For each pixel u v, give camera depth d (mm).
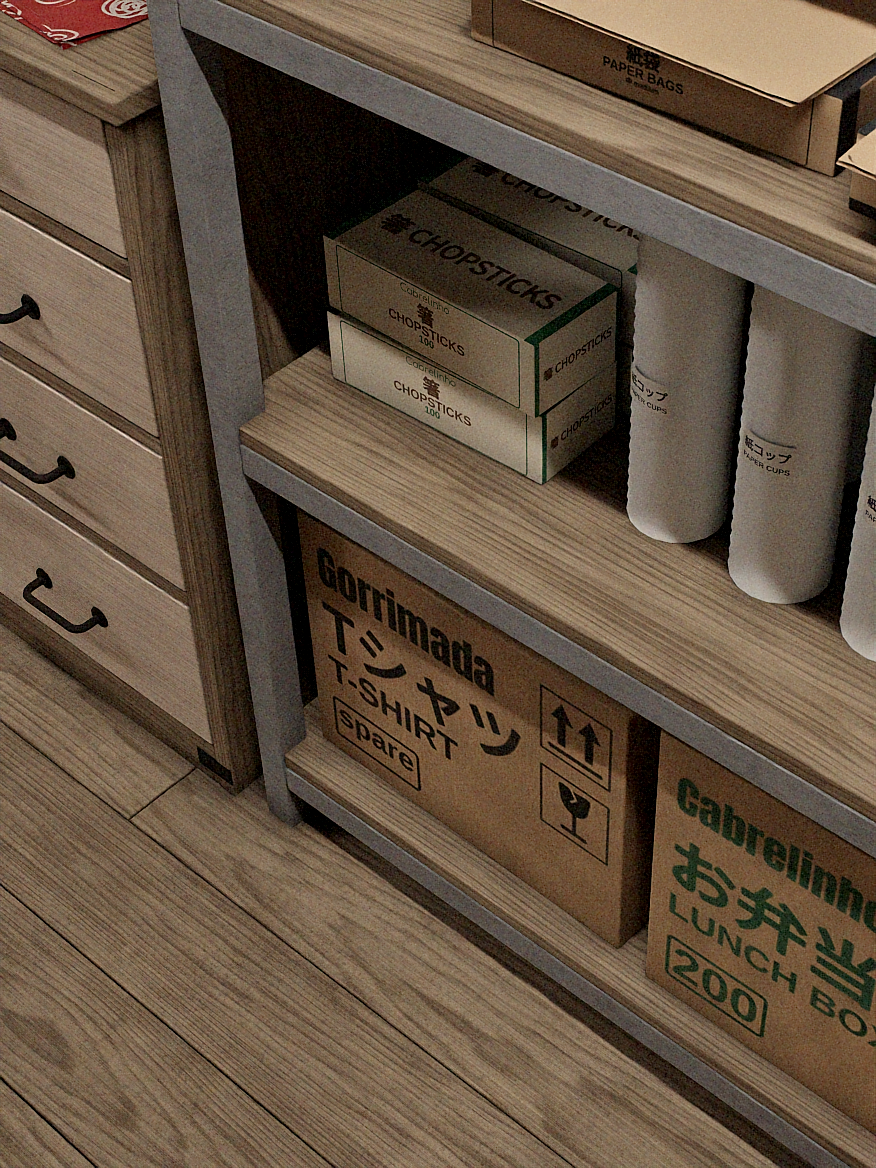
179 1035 1794
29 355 1775
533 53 1197
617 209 1150
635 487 1476
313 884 1913
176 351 1620
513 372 1476
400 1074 1753
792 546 1393
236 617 1856
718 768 1441
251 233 1623
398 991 1818
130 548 1848
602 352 1515
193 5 1332
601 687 1437
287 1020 1799
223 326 1535
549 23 1174
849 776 1310
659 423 1411
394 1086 1744
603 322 1496
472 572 1479
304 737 1903
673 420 1404
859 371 1317
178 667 1920
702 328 1345
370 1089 1743
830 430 1325
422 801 1825
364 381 1623
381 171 1714
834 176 1094
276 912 1890
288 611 1784
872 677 1375
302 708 1877
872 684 1370
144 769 2031
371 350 1592
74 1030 1800
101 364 1687
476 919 1788
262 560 1717
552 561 1475
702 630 1416
